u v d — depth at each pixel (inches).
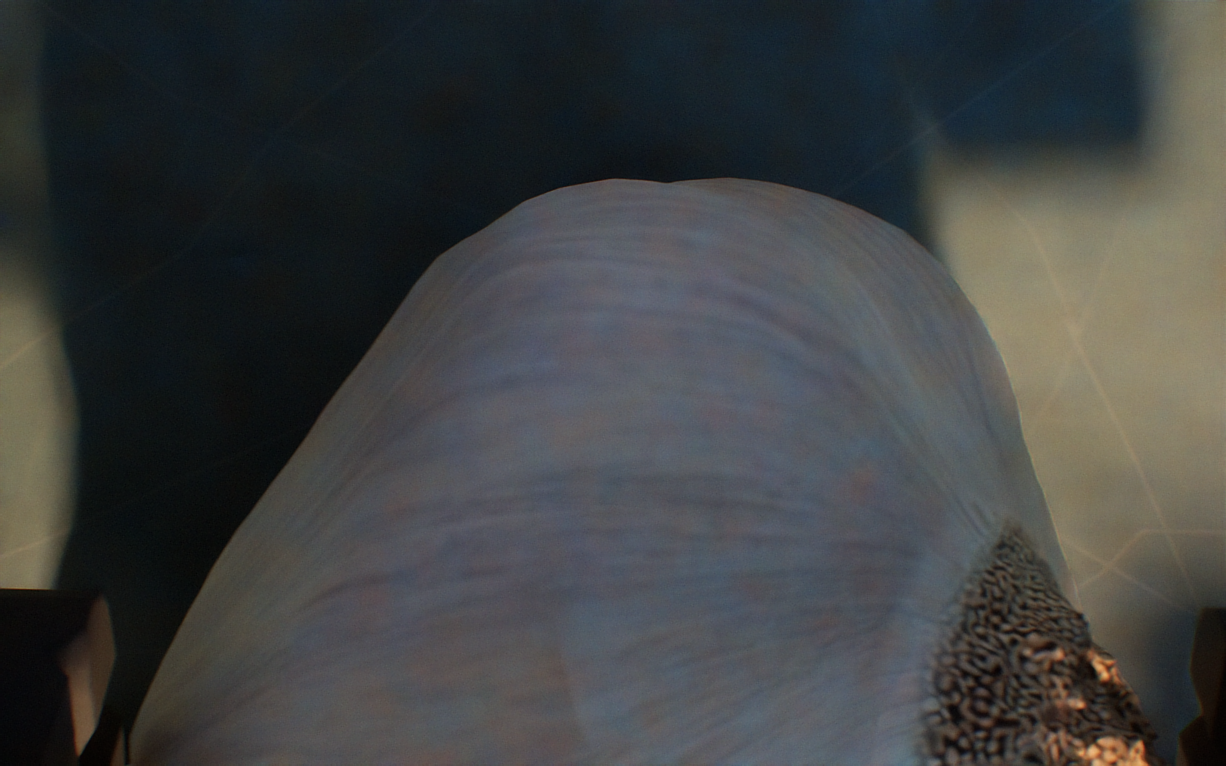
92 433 6.66
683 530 4.86
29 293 6.59
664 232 5.13
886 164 6.73
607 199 5.27
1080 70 6.73
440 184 6.64
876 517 5.17
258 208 6.61
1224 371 6.91
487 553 4.78
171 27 6.51
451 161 6.63
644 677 4.76
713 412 4.93
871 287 5.68
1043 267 6.81
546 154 6.65
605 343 4.93
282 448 6.72
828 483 5.05
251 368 6.67
